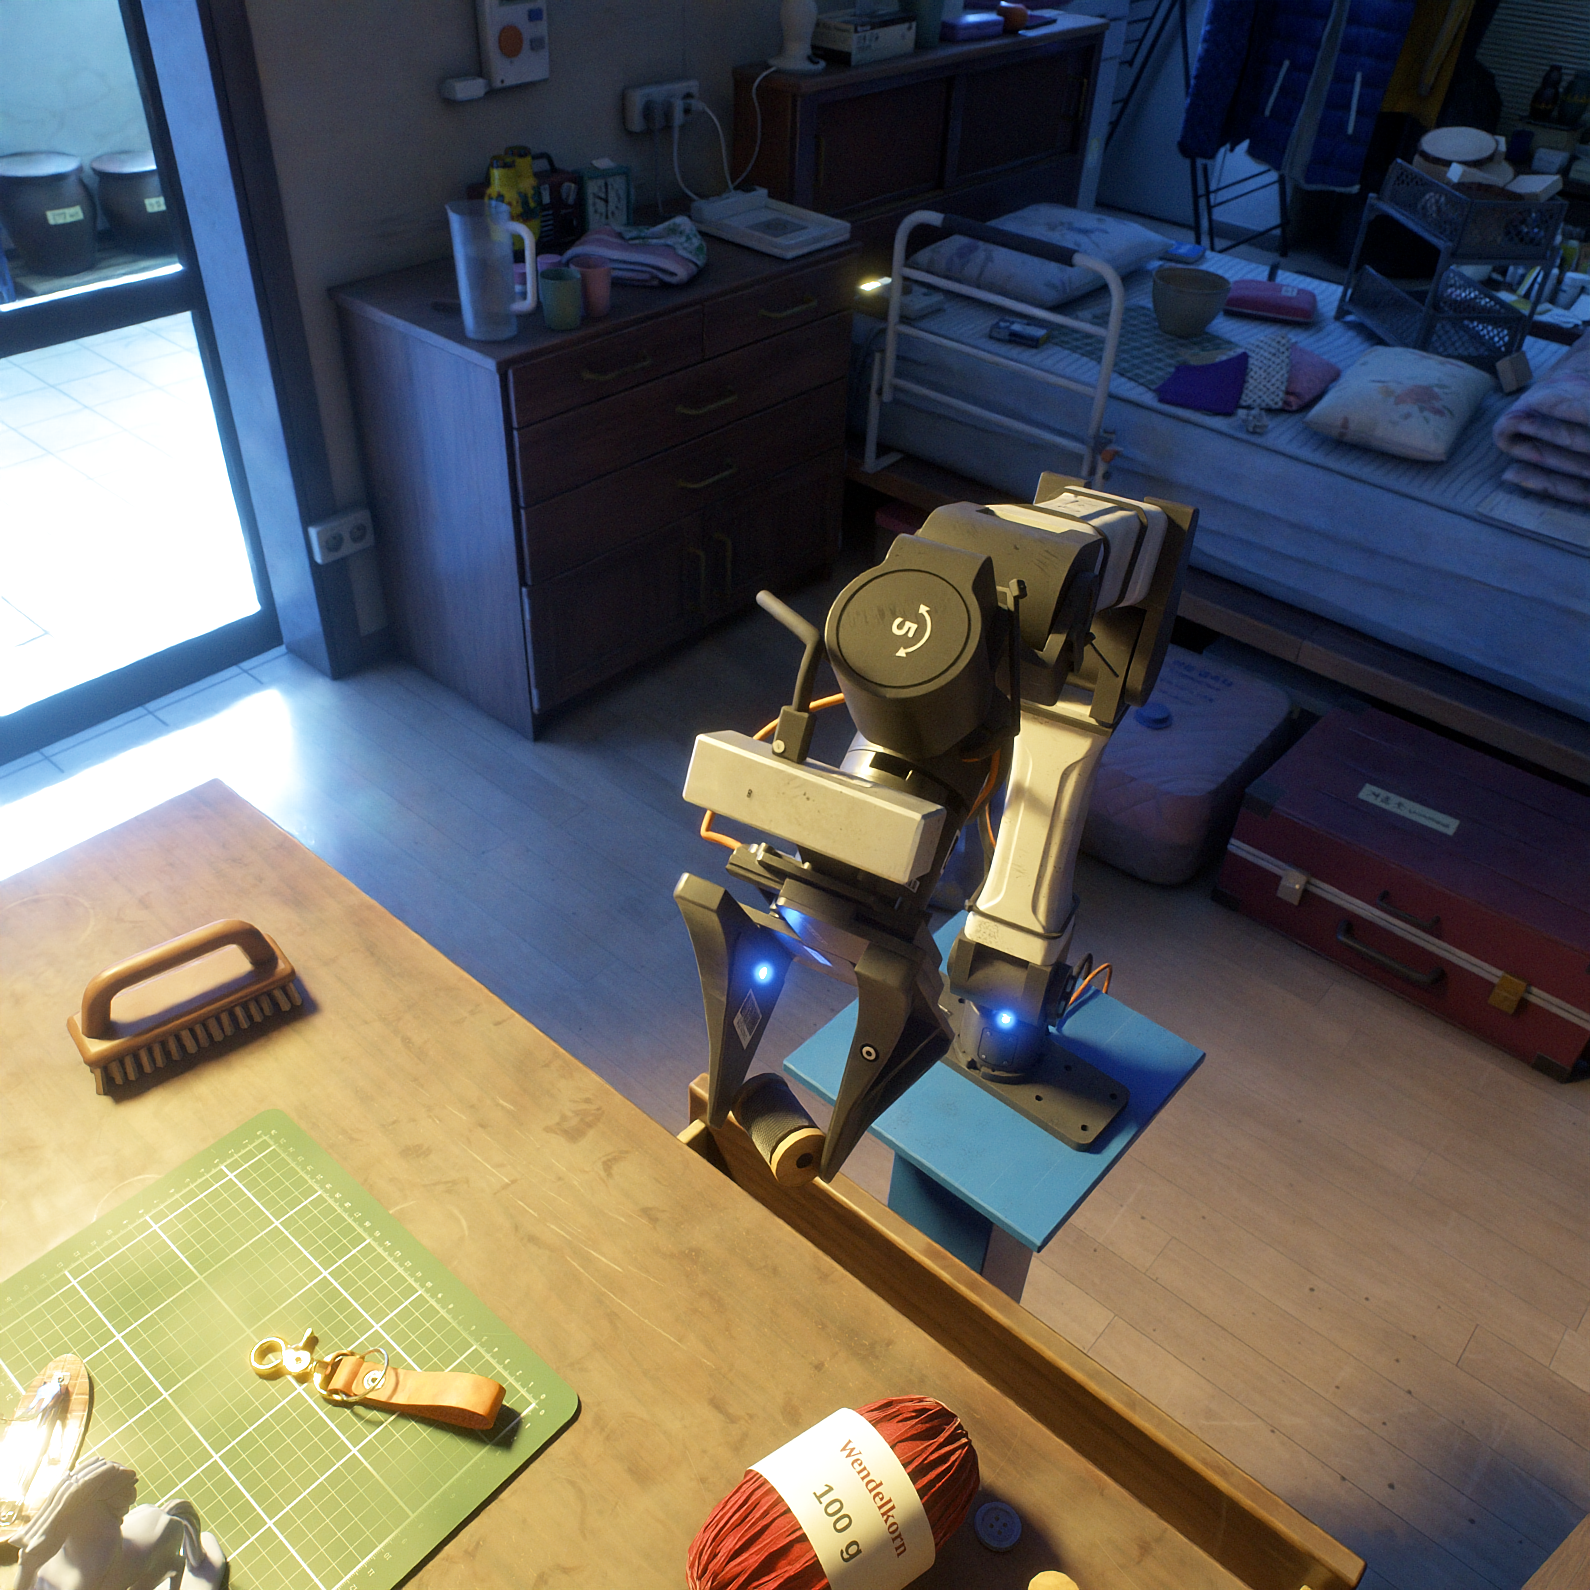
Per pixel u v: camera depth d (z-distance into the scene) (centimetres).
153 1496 70.0
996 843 96.0
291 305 230.0
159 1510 62.7
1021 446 278.5
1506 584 227.0
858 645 49.4
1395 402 242.1
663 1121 191.3
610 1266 81.7
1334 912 217.0
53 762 247.6
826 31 276.6
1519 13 479.0
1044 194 346.1
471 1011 96.9
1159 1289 174.3
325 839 234.5
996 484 287.7
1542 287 266.5
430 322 222.1
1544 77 462.5
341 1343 76.9
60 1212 82.9
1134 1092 104.2
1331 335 293.2
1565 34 473.1
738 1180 96.4
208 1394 74.3
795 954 59.0
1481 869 205.1
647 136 272.3
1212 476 253.8
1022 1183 97.3
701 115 280.5
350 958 100.4
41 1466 70.6
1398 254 495.7
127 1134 87.5
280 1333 77.2
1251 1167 189.6
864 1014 51.4
